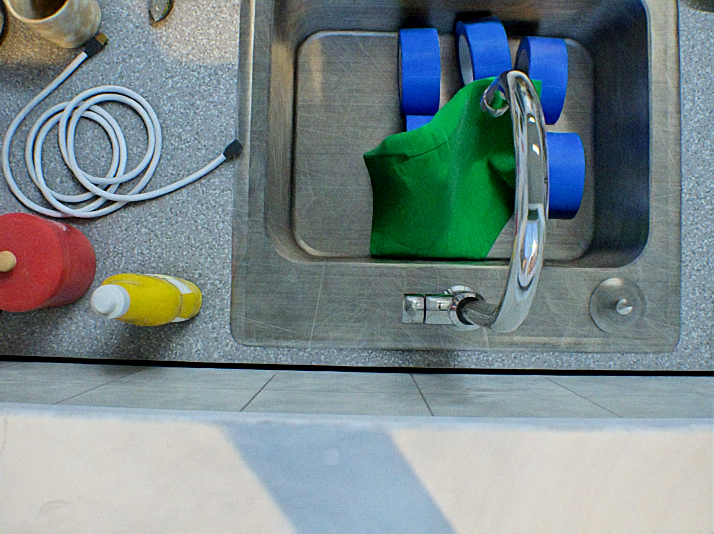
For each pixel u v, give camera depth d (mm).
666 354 827
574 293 827
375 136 1006
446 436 447
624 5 874
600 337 825
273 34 846
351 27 999
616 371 945
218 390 661
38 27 757
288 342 823
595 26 952
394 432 447
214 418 450
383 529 445
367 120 1007
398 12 948
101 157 834
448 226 949
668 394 683
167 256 831
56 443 446
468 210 990
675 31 836
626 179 898
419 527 445
